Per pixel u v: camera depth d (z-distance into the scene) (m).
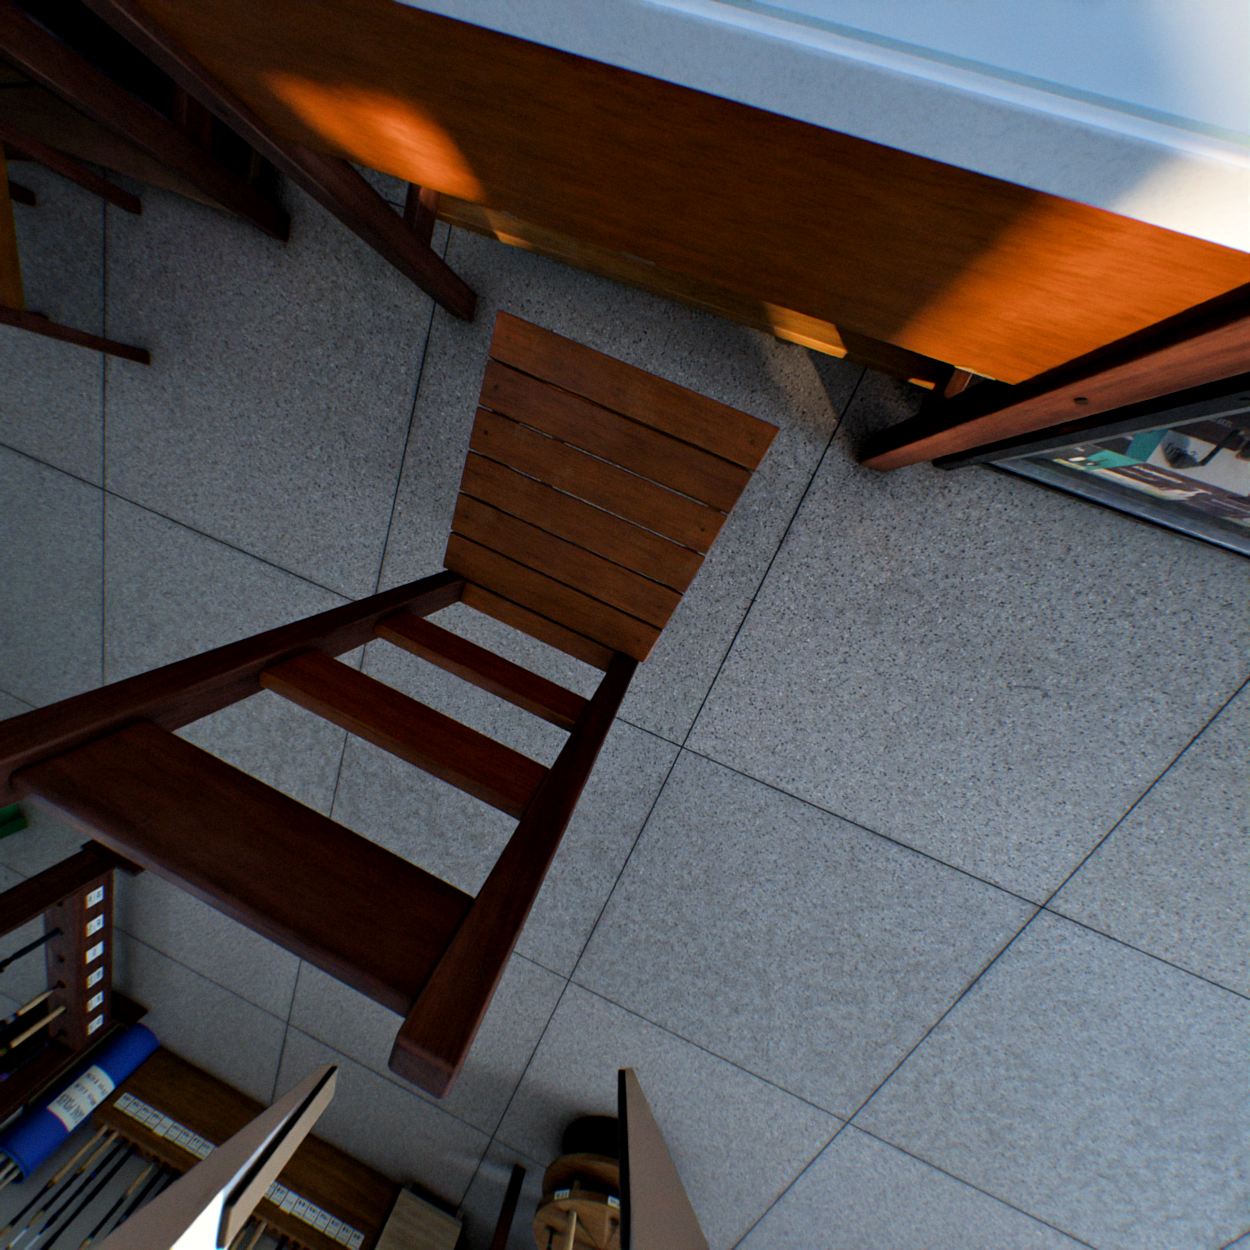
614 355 0.945
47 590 1.450
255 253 1.046
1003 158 0.224
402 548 1.155
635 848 1.235
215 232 1.053
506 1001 1.484
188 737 1.484
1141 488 0.714
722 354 0.904
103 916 1.647
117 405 1.224
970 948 1.108
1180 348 0.303
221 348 1.121
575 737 0.423
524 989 1.454
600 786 1.209
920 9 0.198
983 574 0.906
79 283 1.157
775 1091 1.345
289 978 1.691
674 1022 1.360
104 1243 0.071
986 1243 1.324
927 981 1.154
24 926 1.985
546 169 0.396
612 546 0.591
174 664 0.322
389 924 0.239
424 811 1.356
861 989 1.199
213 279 1.082
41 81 0.660
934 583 0.927
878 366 0.732
